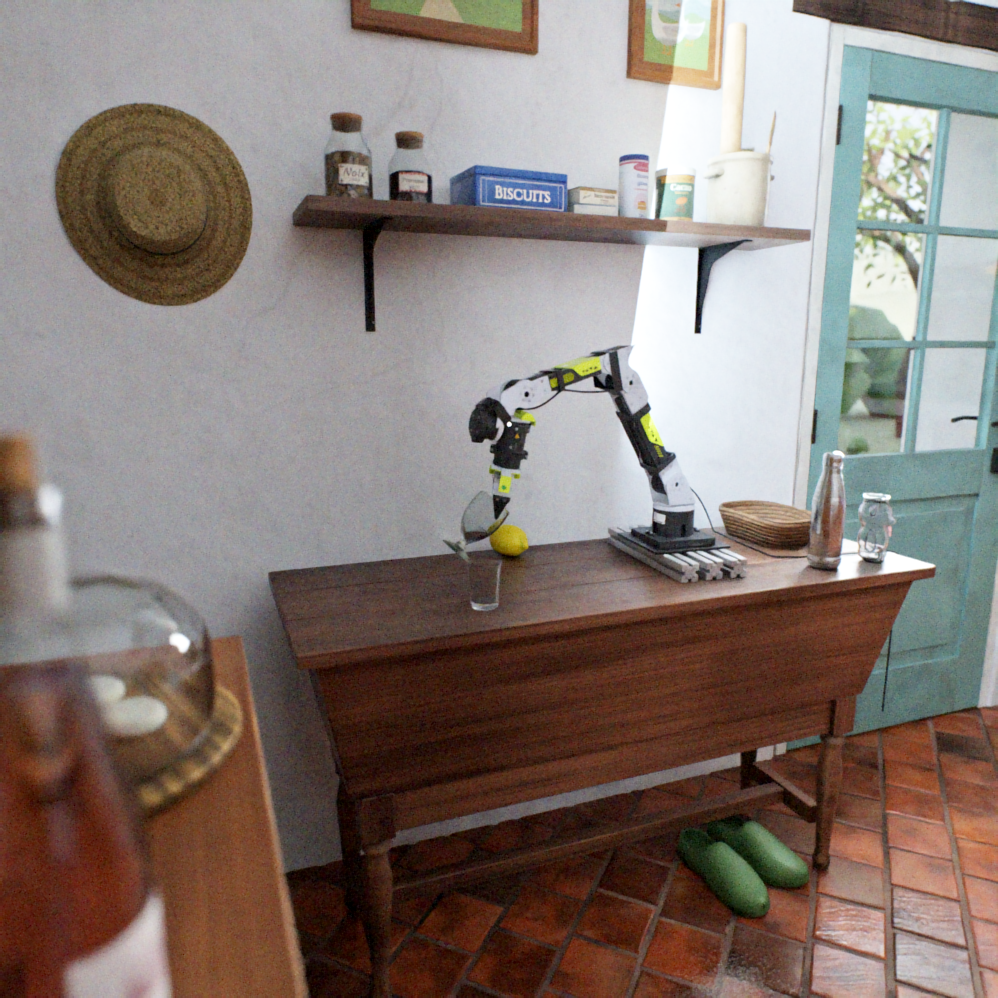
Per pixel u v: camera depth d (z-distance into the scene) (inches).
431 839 80.72
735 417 85.13
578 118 72.29
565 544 75.43
